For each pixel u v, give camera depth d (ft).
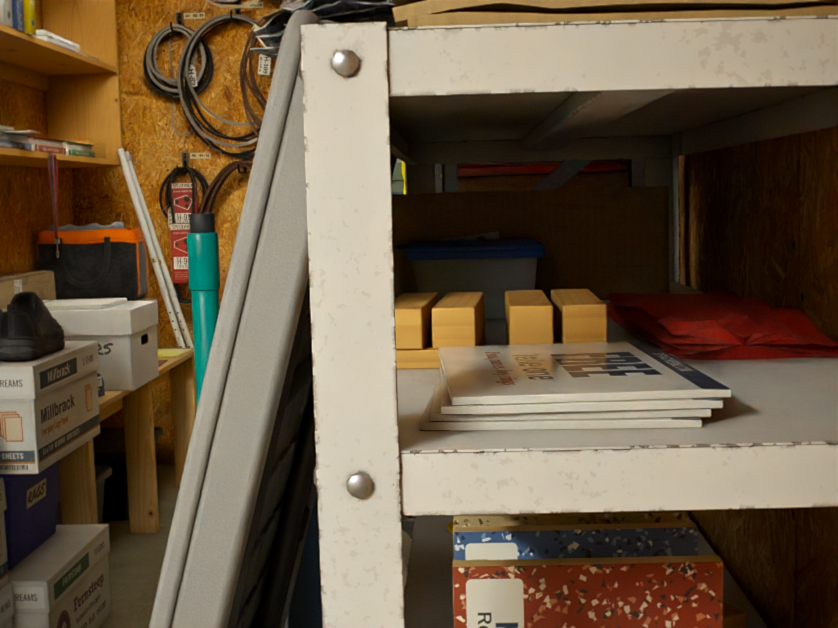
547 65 1.521
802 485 1.565
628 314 2.793
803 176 2.895
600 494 1.576
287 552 3.936
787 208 3.053
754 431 1.638
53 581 8.493
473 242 3.454
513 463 1.576
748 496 1.569
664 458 1.568
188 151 15.271
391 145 2.888
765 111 3.075
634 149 4.467
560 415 1.700
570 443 1.597
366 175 1.537
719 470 1.567
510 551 2.335
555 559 2.136
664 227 3.708
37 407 8.310
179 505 2.255
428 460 1.580
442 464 1.580
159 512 13.214
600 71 1.519
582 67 1.519
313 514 5.094
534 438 1.637
